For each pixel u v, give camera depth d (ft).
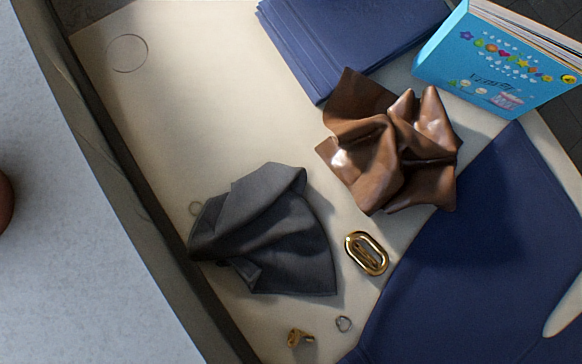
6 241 1.052
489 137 2.165
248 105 2.127
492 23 1.644
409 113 2.076
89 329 1.003
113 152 2.030
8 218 1.045
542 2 5.524
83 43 2.173
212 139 2.062
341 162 2.023
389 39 2.137
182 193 1.974
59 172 1.121
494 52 1.779
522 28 1.655
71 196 1.104
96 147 1.509
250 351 2.658
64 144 1.145
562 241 1.998
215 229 1.872
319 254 1.892
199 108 2.106
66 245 1.064
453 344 1.817
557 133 4.894
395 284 1.878
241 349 2.148
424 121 2.030
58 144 1.144
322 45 2.111
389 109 2.097
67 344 0.987
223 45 2.219
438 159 2.022
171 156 2.024
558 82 1.724
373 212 1.875
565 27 5.426
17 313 0.998
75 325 1.003
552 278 1.934
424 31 2.165
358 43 2.118
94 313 1.017
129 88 2.113
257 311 1.835
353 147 2.010
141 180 2.797
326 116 2.041
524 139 2.155
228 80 2.161
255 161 2.044
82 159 1.136
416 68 2.169
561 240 1.999
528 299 1.897
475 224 2.001
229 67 2.183
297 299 1.862
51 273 1.038
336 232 1.966
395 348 1.801
